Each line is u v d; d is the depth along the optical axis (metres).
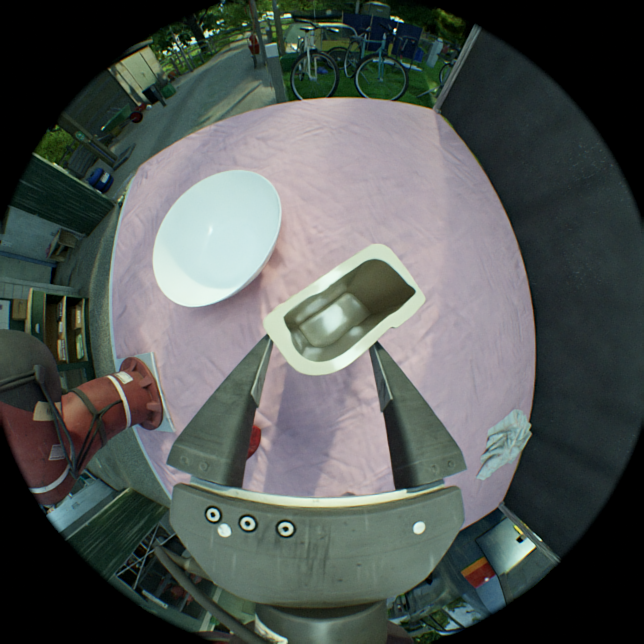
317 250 0.330
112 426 0.179
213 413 0.082
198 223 0.296
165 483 0.321
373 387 0.326
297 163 0.334
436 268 0.330
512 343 0.326
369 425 0.325
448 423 0.324
